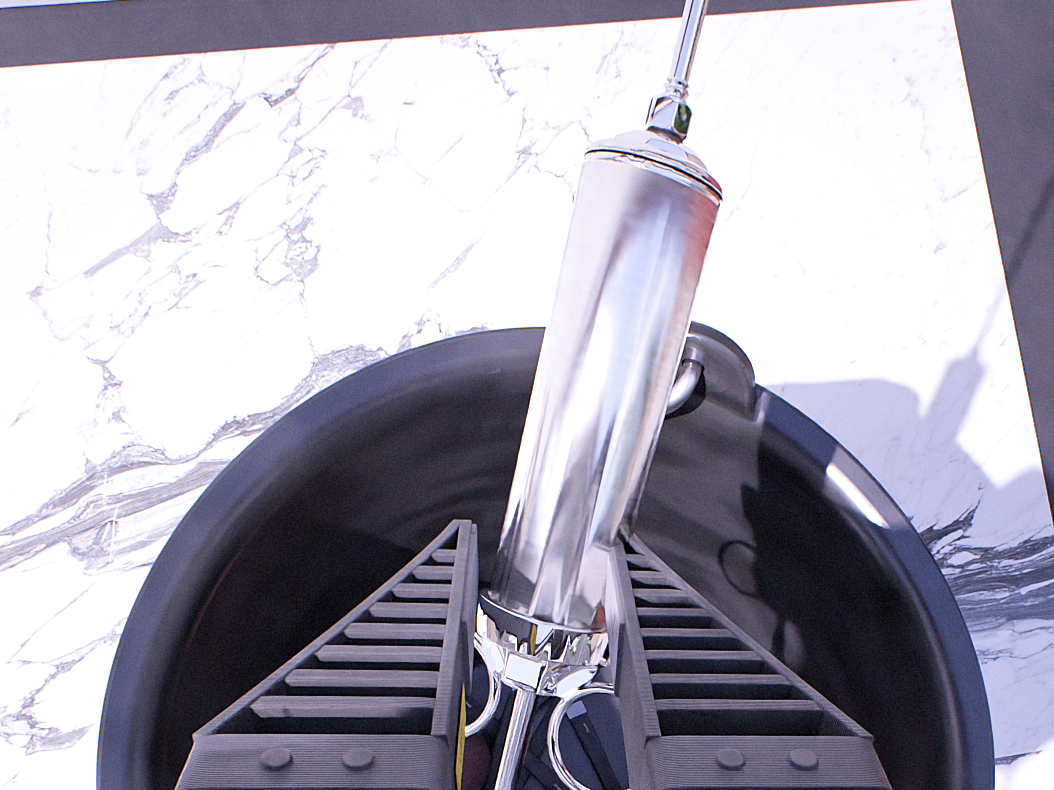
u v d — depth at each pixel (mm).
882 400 612
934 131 628
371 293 582
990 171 634
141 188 571
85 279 565
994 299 625
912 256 621
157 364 566
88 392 561
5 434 554
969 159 630
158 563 303
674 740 138
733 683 153
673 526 410
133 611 301
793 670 431
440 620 167
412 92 593
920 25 632
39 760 545
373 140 588
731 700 149
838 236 616
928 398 616
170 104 576
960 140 630
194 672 324
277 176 581
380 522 375
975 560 612
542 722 558
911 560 329
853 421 609
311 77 587
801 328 610
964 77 633
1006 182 634
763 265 610
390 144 589
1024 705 609
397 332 582
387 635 159
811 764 135
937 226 624
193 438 565
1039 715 610
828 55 624
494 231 593
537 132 600
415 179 589
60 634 550
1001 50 640
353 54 590
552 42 604
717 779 132
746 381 308
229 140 579
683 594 177
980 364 621
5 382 556
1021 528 617
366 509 361
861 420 610
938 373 618
